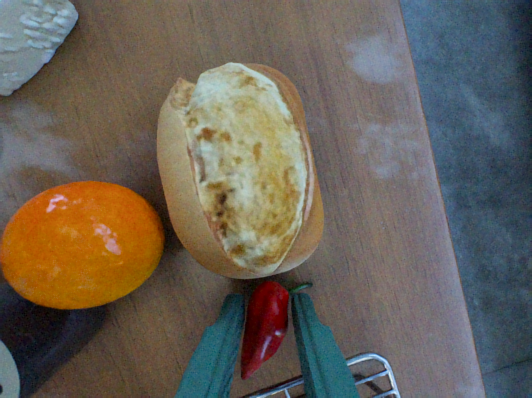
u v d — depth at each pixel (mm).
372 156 143
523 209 1117
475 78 1043
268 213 84
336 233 147
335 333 153
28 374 93
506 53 1040
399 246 150
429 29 1011
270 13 132
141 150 135
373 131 142
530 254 1142
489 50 1035
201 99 86
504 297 1157
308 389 75
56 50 128
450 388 162
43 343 100
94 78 130
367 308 153
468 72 1039
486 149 1078
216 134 80
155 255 107
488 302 1155
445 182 1082
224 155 79
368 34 136
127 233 92
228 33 132
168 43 131
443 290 155
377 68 138
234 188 79
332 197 144
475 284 1141
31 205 84
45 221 80
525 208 1117
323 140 141
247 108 81
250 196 80
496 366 1193
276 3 132
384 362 125
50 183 134
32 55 120
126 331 145
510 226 1122
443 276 154
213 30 131
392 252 150
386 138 143
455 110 1052
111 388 148
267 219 85
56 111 131
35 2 106
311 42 135
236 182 79
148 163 136
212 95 85
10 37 107
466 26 1019
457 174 1082
